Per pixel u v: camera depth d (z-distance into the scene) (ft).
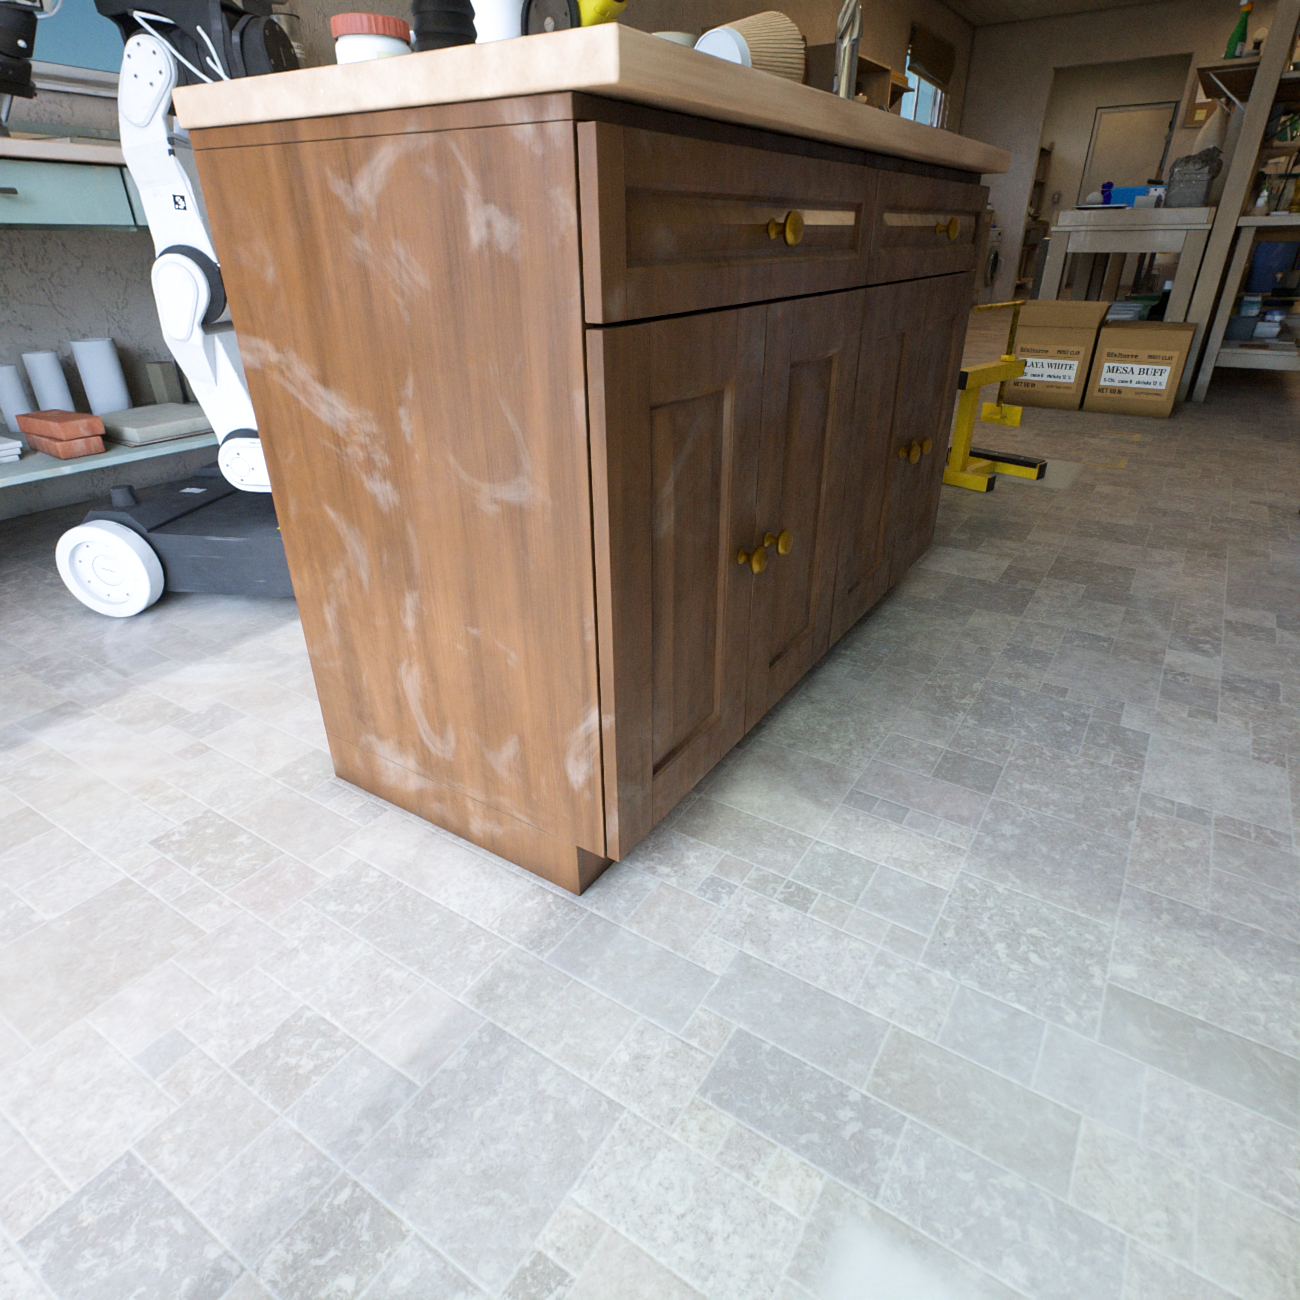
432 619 3.067
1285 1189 2.262
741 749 4.159
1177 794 3.820
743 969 2.917
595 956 2.971
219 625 5.503
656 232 2.287
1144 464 9.197
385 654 3.328
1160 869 3.373
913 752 4.130
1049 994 2.823
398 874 3.356
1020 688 4.707
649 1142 2.368
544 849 3.244
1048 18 25.431
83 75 7.379
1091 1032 2.691
